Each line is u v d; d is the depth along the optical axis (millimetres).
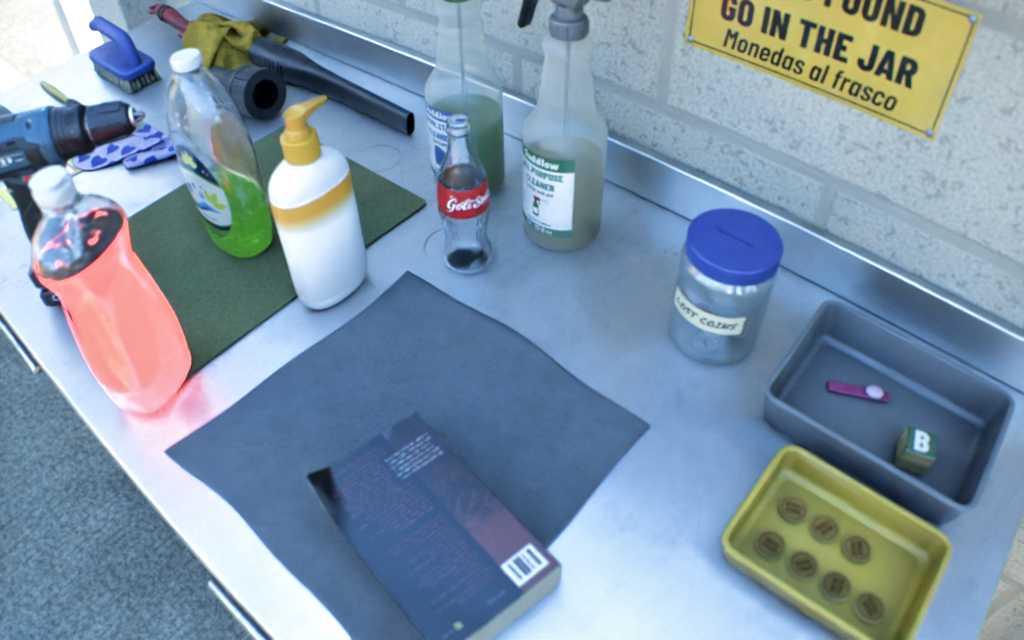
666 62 751
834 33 609
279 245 814
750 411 657
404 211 849
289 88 1061
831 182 701
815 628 518
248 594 543
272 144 953
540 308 747
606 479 613
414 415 610
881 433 632
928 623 514
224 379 689
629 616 531
